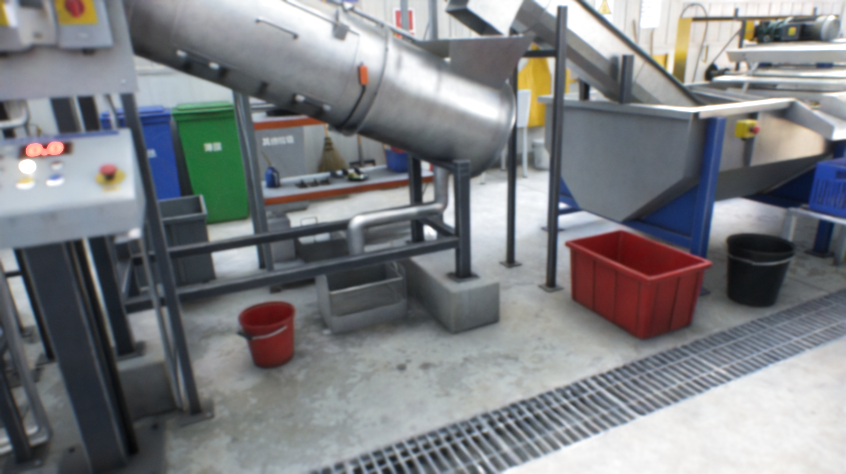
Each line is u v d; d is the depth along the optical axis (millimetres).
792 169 3180
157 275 2788
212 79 2057
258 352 2252
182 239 2789
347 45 2089
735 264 2634
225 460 1772
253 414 1995
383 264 2837
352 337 2509
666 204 2890
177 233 2770
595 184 3187
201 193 4195
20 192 1339
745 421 1854
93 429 1667
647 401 2144
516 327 2539
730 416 1882
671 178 2676
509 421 1905
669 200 2948
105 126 3763
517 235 3780
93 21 1457
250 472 1716
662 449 1742
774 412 1893
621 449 1750
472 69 2393
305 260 3087
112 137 1559
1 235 1284
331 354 2374
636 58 2845
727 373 2299
